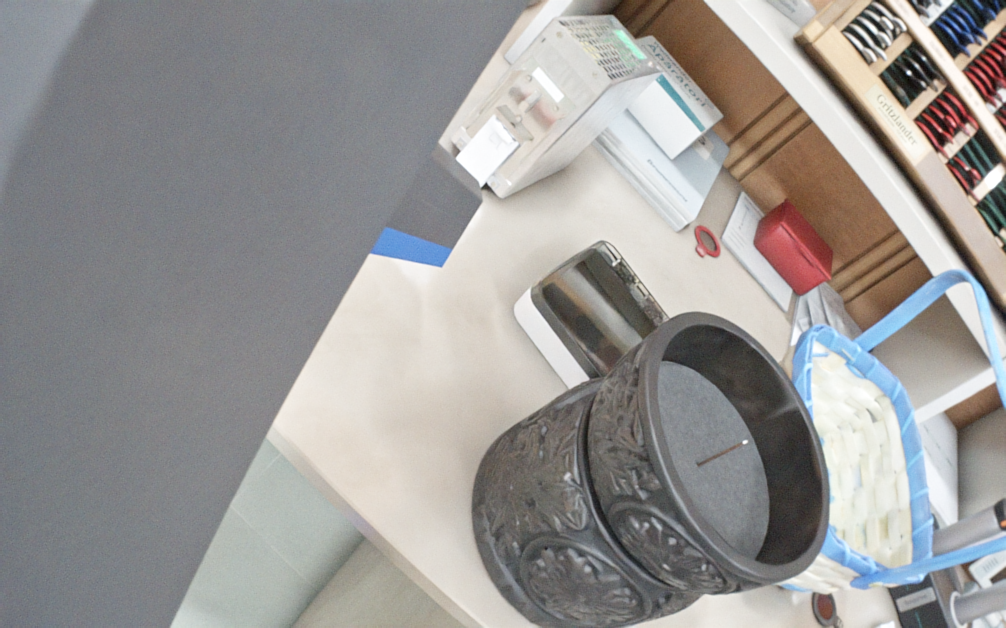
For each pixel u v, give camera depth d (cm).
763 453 37.5
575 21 47.2
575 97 46.2
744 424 38.1
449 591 34.4
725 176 81.5
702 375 38.0
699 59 78.7
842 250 81.8
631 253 60.4
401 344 41.0
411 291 43.6
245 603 92.4
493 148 49.9
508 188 51.4
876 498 49.6
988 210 57.2
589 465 31.8
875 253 79.8
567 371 46.6
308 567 101.7
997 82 51.0
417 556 34.4
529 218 54.4
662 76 68.0
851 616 53.1
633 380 30.2
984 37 50.3
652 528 28.0
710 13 75.3
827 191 79.2
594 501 31.6
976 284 41.6
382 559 84.6
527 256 51.9
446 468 38.4
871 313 83.8
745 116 79.6
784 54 53.2
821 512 32.3
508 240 51.6
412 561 34.2
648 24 79.7
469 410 41.5
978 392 80.7
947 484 72.2
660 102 67.2
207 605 88.7
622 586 31.5
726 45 76.3
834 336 49.0
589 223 58.9
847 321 81.7
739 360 36.9
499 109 48.6
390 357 40.1
